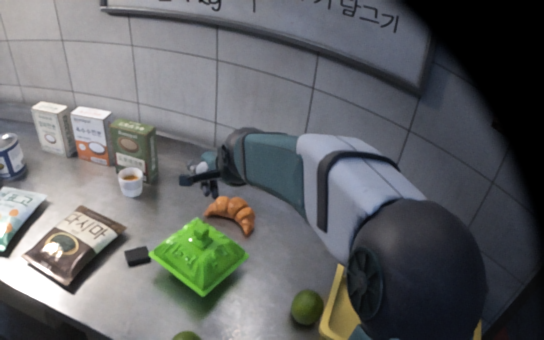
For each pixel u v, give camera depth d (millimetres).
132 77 998
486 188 550
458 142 536
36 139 1288
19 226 1026
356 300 205
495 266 656
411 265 157
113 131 990
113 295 906
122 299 898
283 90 769
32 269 976
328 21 538
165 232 984
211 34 748
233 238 950
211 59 813
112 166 1147
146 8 762
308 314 760
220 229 970
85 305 902
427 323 158
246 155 409
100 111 1027
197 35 772
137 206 1043
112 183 1104
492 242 624
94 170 1147
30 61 1130
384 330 185
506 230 567
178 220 1000
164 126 1093
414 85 516
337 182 220
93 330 871
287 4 562
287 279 872
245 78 805
